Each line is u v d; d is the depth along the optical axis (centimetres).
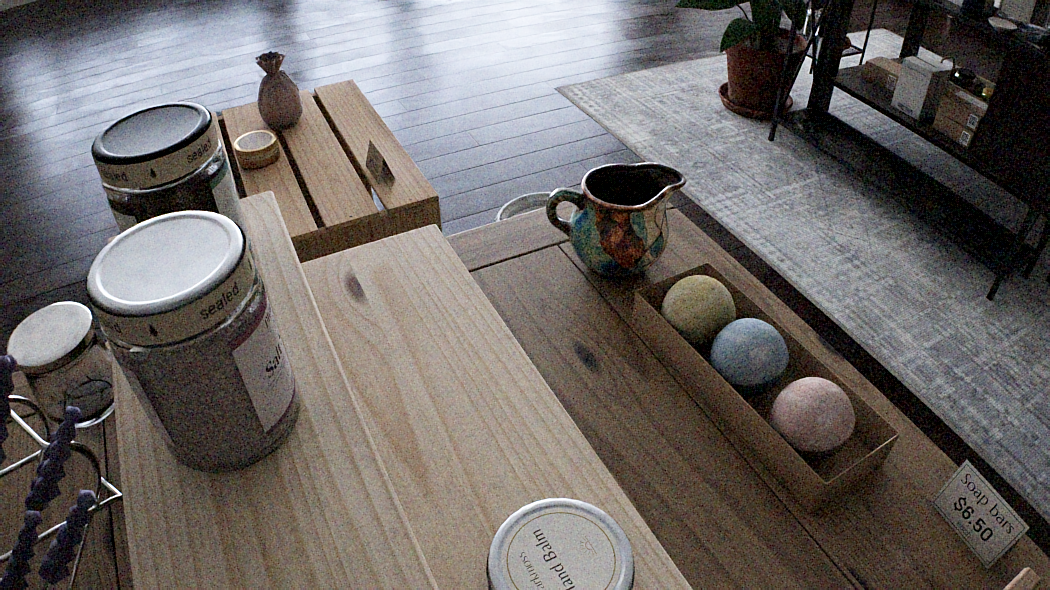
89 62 325.0
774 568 41.7
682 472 47.4
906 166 222.1
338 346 46.7
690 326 52.4
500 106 272.0
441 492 38.2
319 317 38.7
